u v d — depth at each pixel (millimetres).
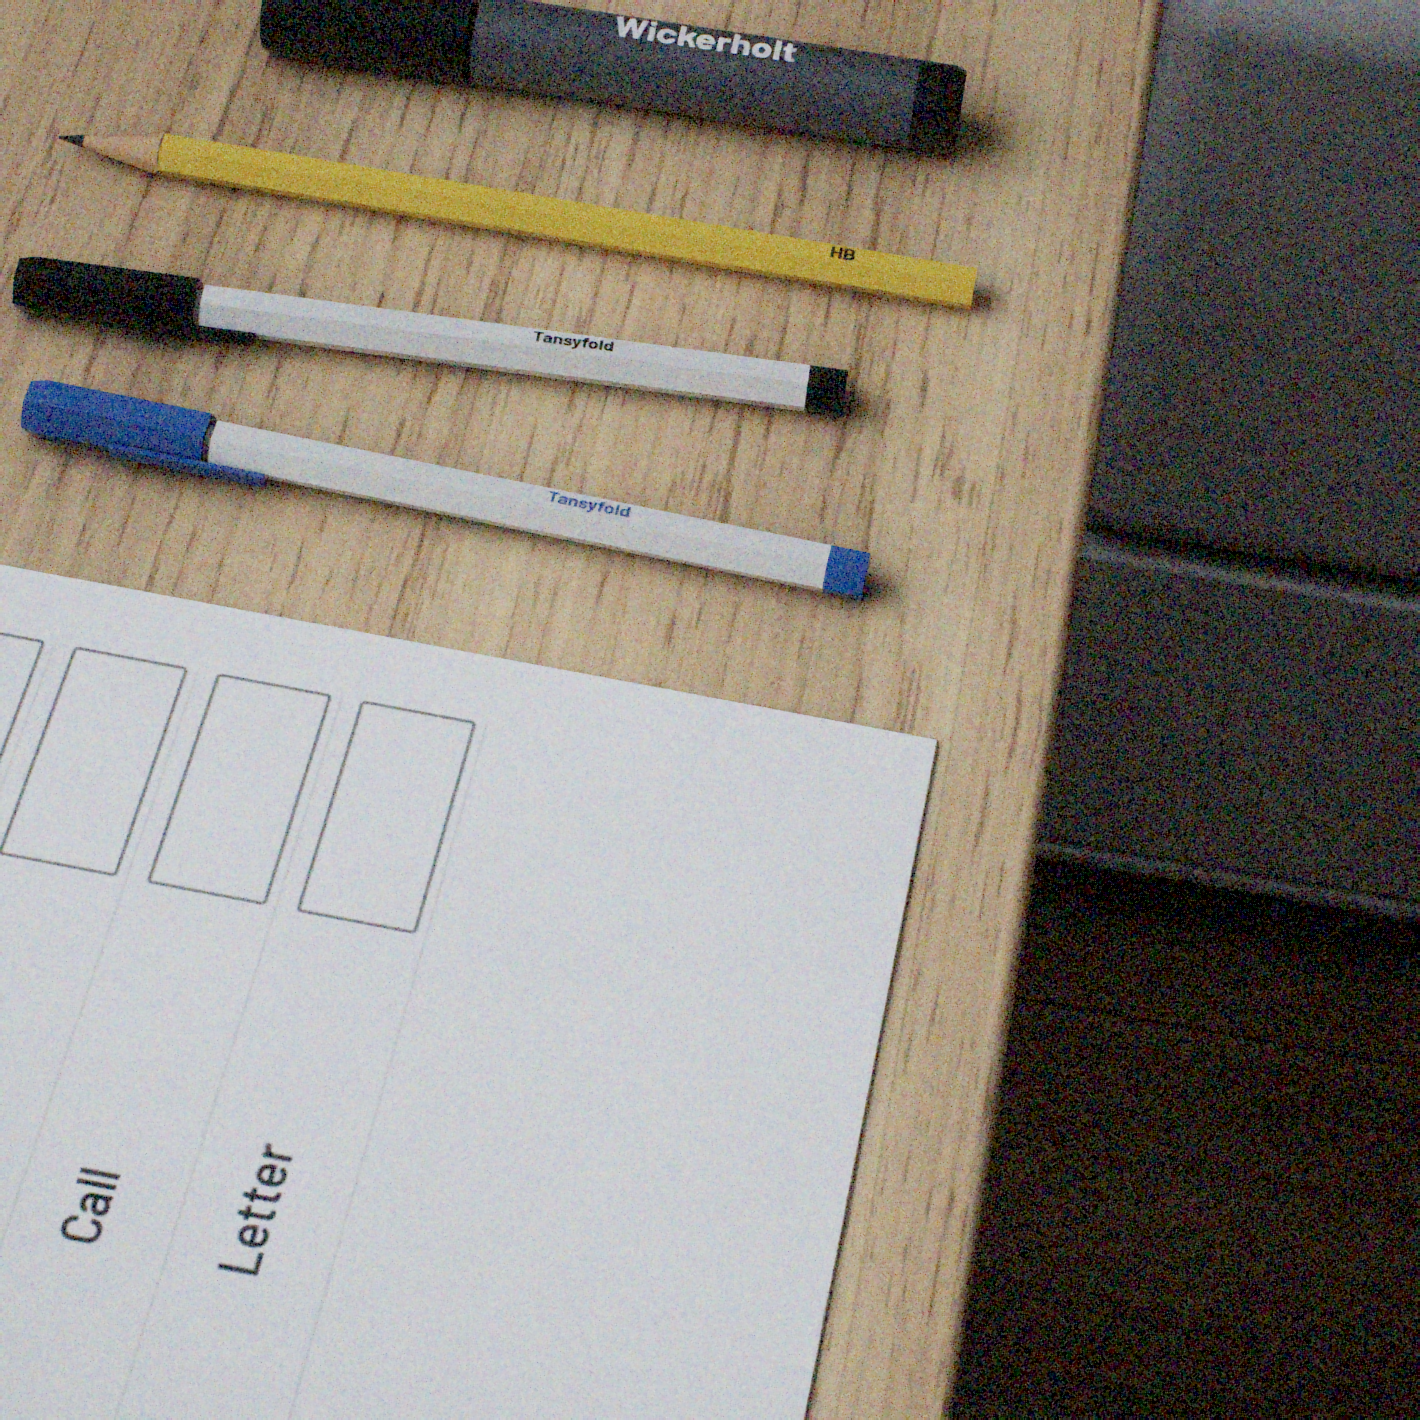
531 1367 593
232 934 636
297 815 651
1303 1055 1512
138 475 694
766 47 744
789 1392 593
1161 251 1244
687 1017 632
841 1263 608
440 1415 587
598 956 638
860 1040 631
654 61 743
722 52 743
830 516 697
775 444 707
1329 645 1381
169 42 759
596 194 741
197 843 646
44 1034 623
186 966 632
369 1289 599
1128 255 1256
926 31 773
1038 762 668
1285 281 1242
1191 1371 1428
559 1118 619
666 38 744
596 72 745
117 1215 604
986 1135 623
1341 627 1373
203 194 735
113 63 755
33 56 754
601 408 709
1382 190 1204
